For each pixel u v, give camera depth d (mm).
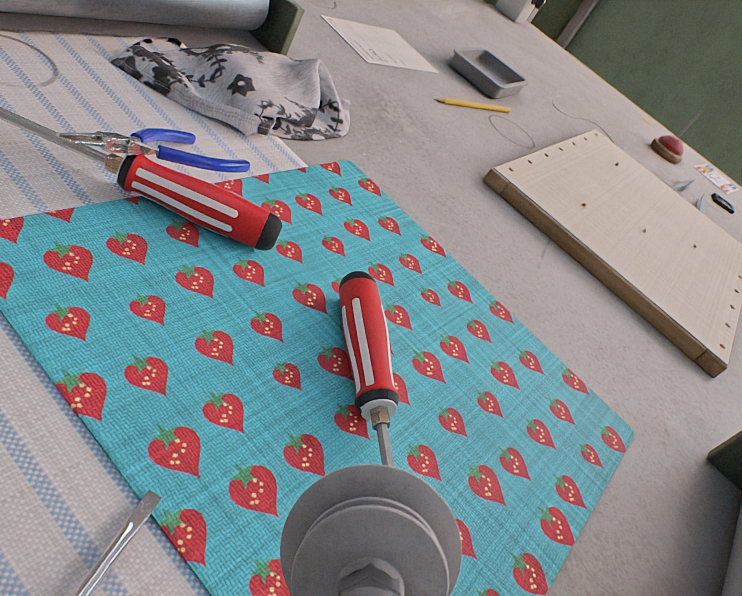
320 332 372
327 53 701
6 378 263
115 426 269
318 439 316
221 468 279
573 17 2409
